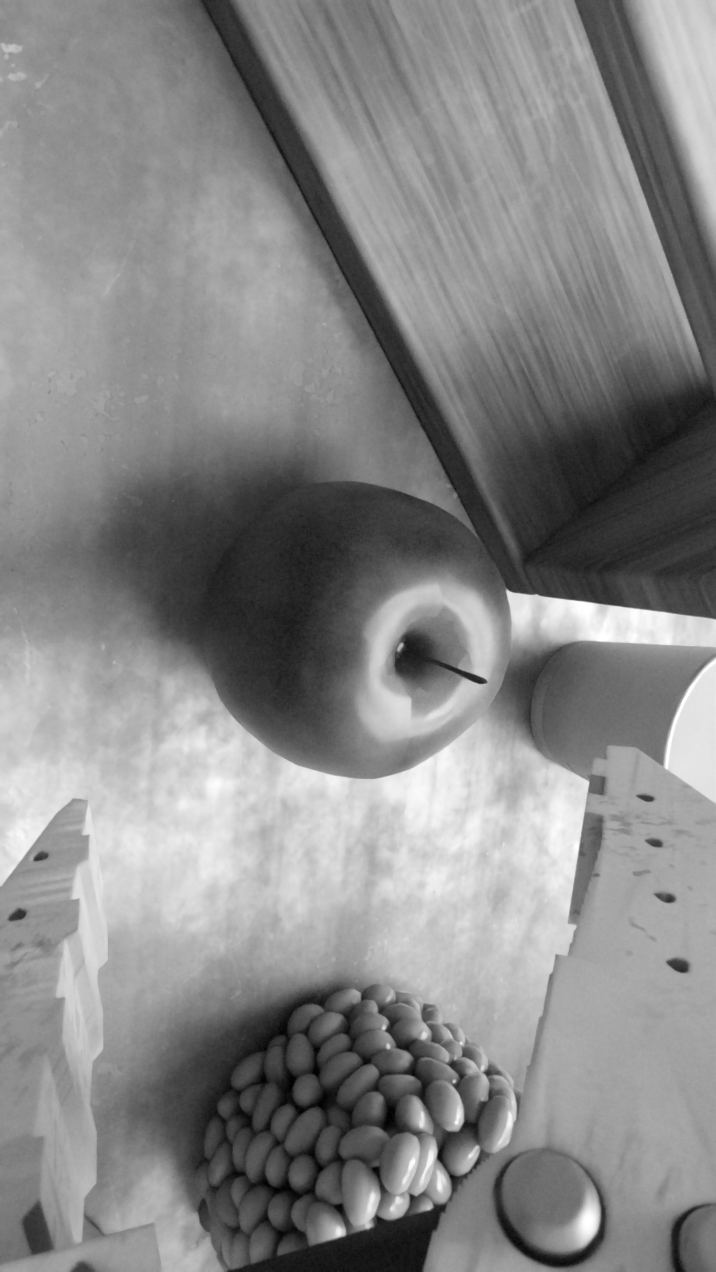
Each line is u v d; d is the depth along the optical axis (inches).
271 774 7.75
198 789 7.40
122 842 7.12
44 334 6.28
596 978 2.39
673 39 4.18
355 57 6.74
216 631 5.96
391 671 5.76
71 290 6.34
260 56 6.40
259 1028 8.05
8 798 6.60
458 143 7.33
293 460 7.44
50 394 6.36
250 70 6.59
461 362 7.65
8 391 6.21
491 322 7.76
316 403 7.48
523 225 7.79
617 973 2.41
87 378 6.48
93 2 6.14
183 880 7.45
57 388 6.38
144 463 6.79
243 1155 7.06
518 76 7.55
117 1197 7.53
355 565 5.46
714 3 4.29
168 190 6.59
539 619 9.16
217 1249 7.39
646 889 3.33
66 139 6.18
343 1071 7.15
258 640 5.61
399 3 6.87
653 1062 2.14
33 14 5.96
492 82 7.42
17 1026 2.75
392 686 5.75
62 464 6.47
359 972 8.57
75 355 6.41
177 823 7.35
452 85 7.22
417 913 8.85
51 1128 2.59
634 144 4.52
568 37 7.77
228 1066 7.93
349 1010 8.05
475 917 9.27
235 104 6.77
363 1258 1.98
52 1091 2.66
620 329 8.58
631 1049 2.18
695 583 6.46
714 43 4.33
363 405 7.72
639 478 8.48
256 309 7.09
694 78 4.29
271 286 7.13
